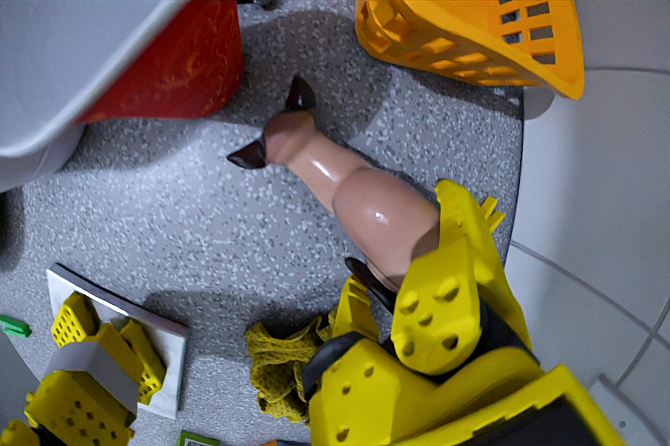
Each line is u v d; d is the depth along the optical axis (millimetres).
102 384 67
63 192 87
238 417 210
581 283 127
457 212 78
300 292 166
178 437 210
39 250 90
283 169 130
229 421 211
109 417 64
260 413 214
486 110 143
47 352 117
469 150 153
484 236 68
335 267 165
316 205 144
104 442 53
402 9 51
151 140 101
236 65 74
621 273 92
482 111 142
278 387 159
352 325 97
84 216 100
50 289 94
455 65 98
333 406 51
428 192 159
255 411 211
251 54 97
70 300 95
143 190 110
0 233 62
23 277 87
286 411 174
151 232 121
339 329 100
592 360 112
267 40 96
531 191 162
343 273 168
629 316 85
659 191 57
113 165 97
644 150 60
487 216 168
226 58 59
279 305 166
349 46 108
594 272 114
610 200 94
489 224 176
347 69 114
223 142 115
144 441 204
